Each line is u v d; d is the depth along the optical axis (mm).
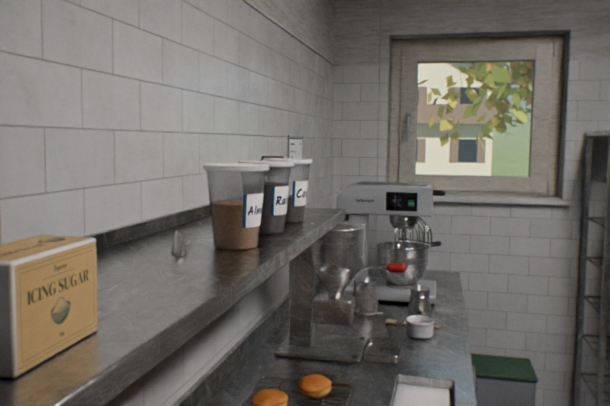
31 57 881
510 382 2873
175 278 846
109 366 516
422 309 2319
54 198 943
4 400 446
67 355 540
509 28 3079
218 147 1627
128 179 1164
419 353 1967
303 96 2594
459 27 3136
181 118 1392
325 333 2163
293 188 1421
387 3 3212
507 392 2880
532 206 3120
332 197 3359
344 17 3271
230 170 1036
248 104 1866
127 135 1155
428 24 3171
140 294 756
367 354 1889
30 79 880
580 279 3046
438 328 2225
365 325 2262
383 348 2003
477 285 3215
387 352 1965
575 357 3127
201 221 1445
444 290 2811
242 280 851
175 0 1343
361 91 3277
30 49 878
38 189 905
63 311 548
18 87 856
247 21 1834
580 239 3077
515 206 3139
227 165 1094
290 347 1971
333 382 1674
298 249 1182
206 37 1523
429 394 1609
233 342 1793
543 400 3181
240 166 1037
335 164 3342
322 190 3070
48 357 529
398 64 3358
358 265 1918
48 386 472
